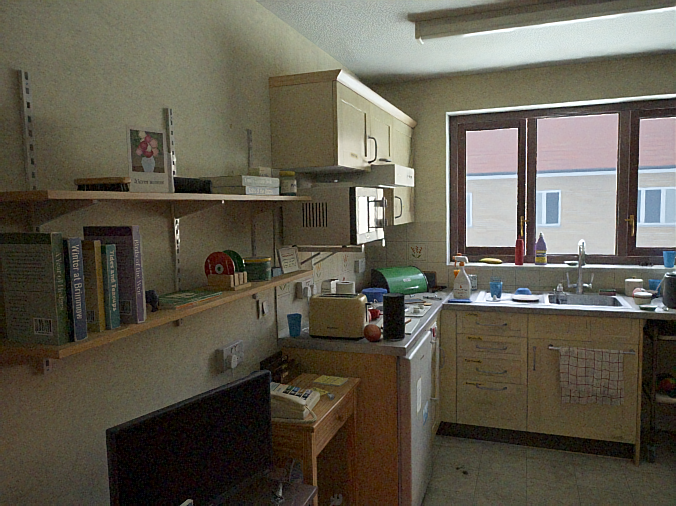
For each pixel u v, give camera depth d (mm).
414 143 3767
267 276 1981
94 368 1415
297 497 1698
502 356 3116
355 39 2774
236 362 2001
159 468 1381
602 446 3033
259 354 2287
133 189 1334
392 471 2311
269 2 2247
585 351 2910
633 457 2982
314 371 2395
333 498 2281
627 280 3287
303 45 2702
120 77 1495
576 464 2964
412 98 3743
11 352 1096
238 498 1700
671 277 2870
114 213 1478
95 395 1419
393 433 2293
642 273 3345
